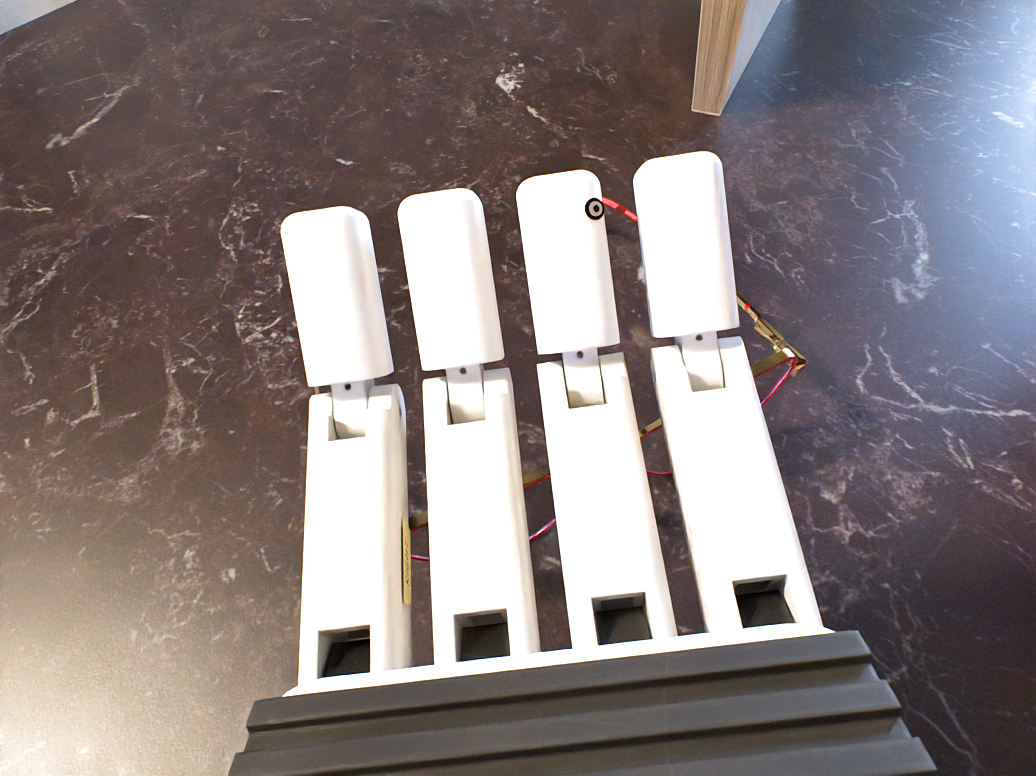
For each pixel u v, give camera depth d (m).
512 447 0.119
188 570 0.228
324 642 0.109
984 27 0.403
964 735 0.185
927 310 0.276
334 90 0.407
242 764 0.081
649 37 0.421
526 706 0.084
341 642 0.111
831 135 0.350
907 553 0.216
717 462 0.112
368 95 0.401
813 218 0.313
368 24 0.455
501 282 0.301
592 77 0.397
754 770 0.072
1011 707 0.188
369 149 0.368
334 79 0.415
